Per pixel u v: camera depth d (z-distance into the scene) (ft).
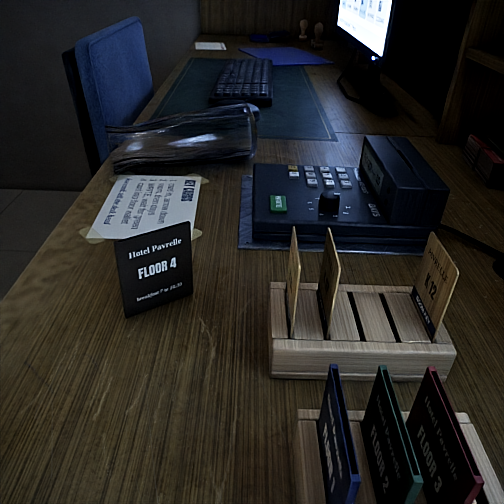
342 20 3.908
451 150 2.484
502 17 2.196
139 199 1.820
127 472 0.857
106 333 1.174
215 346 1.152
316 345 1.023
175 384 1.043
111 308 1.259
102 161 2.774
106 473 0.854
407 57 4.551
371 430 0.787
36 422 0.940
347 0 3.724
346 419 0.672
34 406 0.973
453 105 2.441
